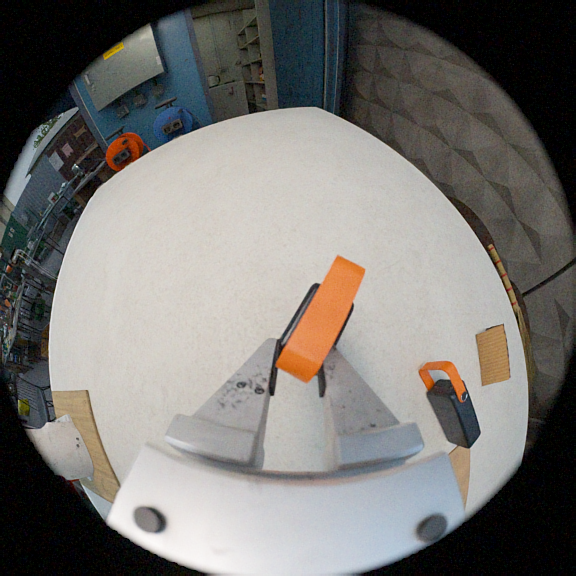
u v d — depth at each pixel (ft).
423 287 0.767
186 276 0.863
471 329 0.646
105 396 0.597
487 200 1.652
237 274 0.848
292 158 1.241
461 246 0.856
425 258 0.831
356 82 2.664
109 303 0.834
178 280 0.858
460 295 0.729
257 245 0.906
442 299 0.733
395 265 0.823
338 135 1.459
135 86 0.960
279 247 0.893
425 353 0.643
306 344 0.211
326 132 1.493
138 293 0.845
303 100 3.348
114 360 0.690
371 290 0.780
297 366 0.208
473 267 0.790
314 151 1.286
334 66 1.909
